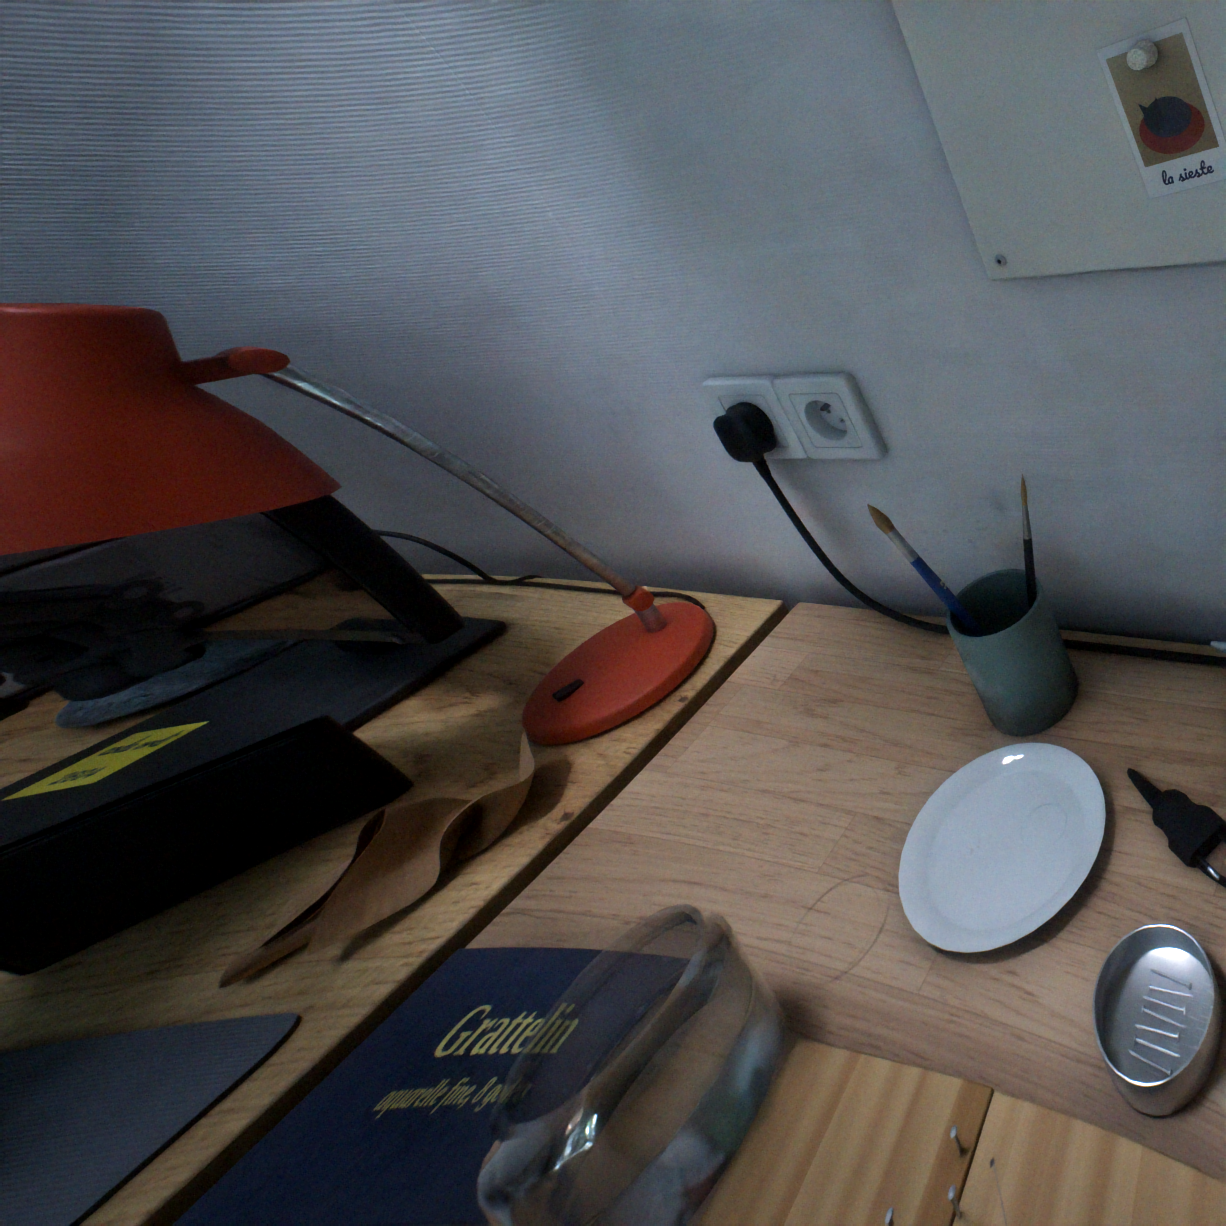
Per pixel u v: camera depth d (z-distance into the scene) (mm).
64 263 911
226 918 716
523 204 703
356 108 703
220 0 682
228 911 721
